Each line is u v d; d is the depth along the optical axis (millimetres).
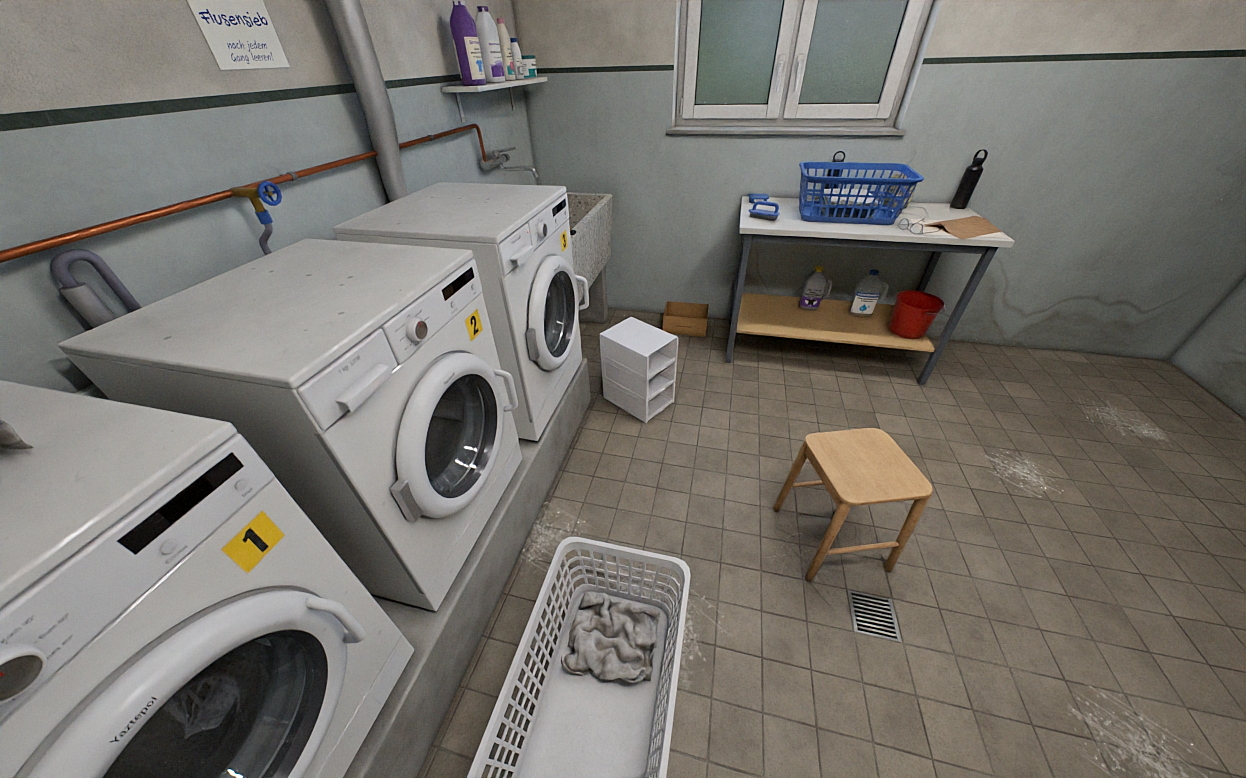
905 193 1989
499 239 1240
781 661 1372
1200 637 1395
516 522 1607
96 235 869
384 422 918
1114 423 2176
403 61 1631
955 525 1741
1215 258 2238
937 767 1162
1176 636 1399
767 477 1961
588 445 2151
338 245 1200
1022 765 1160
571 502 1880
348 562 1141
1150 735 1203
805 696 1296
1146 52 1864
